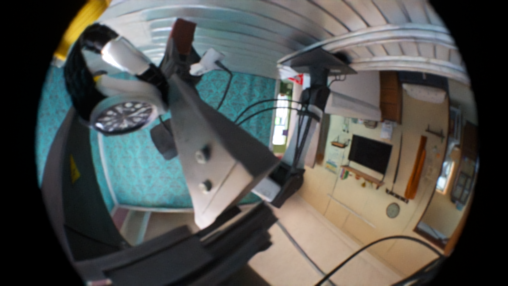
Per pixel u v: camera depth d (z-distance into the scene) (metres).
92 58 0.150
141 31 0.179
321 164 2.591
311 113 0.364
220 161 0.055
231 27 0.261
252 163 0.052
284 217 2.511
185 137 0.069
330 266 1.286
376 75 0.857
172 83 0.068
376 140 1.463
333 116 2.302
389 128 1.214
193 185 0.079
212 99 0.699
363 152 1.671
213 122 0.057
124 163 0.557
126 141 0.547
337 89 0.882
